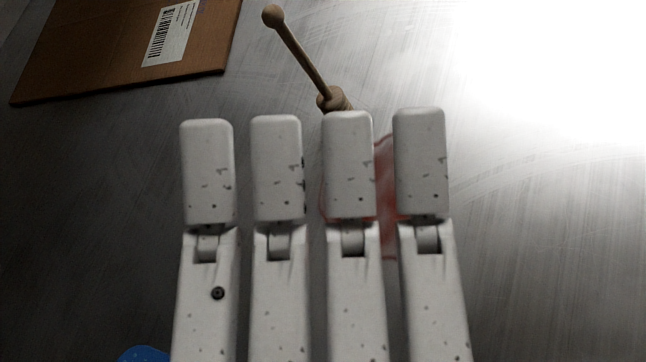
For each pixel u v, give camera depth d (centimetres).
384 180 28.6
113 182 38.5
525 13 29.6
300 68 35.5
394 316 24.9
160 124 39.3
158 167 37.1
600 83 25.8
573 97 26.1
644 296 20.9
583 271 22.3
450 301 11.0
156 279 32.4
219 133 12.1
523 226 24.2
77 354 32.4
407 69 31.4
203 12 42.7
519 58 28.4
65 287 35.7
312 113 33.1
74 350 32.7
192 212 12.1
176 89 40.4
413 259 11.5
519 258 23.7
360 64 33.3
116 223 36.4
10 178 44.9
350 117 11.9
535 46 28.3
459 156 27.3
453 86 29.5
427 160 11.8
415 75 31.0
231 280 11.8
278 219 12.0
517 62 28.4
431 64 30.8
